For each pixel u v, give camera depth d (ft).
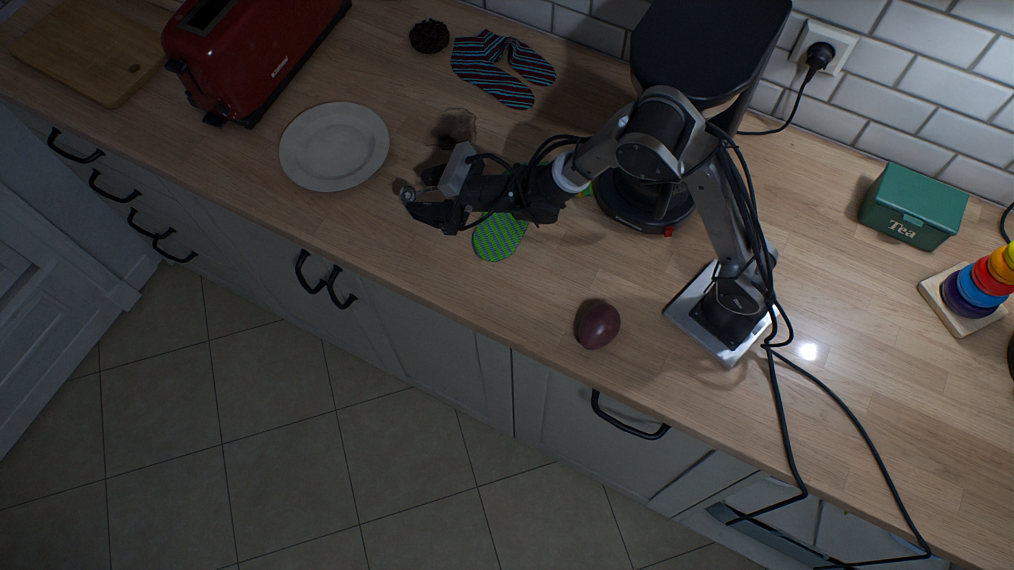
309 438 6.147
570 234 3.654
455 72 4.150
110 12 4.346
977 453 3.123
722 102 2.717
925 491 3.051
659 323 3.424
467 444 6.113
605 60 4.195
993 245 3.605
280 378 6.397
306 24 4.014
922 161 3.725
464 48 4.225
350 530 5.797
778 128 3.956
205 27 3.669
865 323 3.414
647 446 4.132
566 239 3.641
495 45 4.239
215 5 3.671
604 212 3.685
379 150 3.838
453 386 5.335
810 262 3.569
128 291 6.590
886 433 3.169
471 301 3.486
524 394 4.392
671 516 5.391
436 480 5.975
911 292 3.488
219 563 5.685
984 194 3.702
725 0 2.912
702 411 3.225
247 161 3.884
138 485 5.971
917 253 3.587
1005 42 2.960
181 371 6.434
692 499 4.598
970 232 3.641
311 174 3.790
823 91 3.659
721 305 3.162
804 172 3.819
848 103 3.645
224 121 3.938
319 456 6.075
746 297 2.914
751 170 3.827
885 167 3.552
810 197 3.746
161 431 6.182
